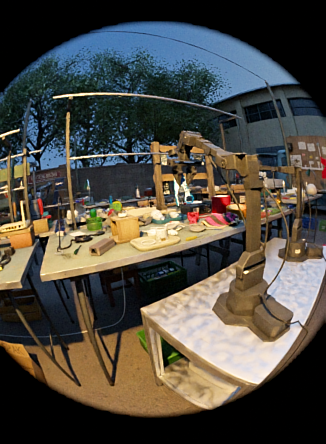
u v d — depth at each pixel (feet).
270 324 1.092
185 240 2.143
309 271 1.886
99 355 1.952
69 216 4.071
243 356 0.999
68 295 5.195
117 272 4.795
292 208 3.446
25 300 4.479
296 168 2.256
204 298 1.967
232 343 1.193
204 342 1.287
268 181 6.751
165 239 2.099
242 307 1.478
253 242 1.504
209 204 3.787
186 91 30.030
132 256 1.800
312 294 1.381
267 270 2.302
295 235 2.414
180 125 30.081
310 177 9.057
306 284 1.633
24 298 4.464
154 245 1.933
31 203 11.159
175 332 1.476
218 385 1.574
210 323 1.526
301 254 2.345
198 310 1.764
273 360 0.794
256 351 0.999
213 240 2.250
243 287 1.518
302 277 1.823
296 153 9.689
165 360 2.479
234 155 1.416
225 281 2.262
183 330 1.490
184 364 2.232
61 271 1.505
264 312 1.260
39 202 3.400
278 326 1.018
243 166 1.433
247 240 1.535
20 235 2.355
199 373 1.923
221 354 1.099
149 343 1.926
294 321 1.138
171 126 28.481
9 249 1.982
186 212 3.751
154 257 1.908
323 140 6.888
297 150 9.528
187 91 32.495
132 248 2.029
